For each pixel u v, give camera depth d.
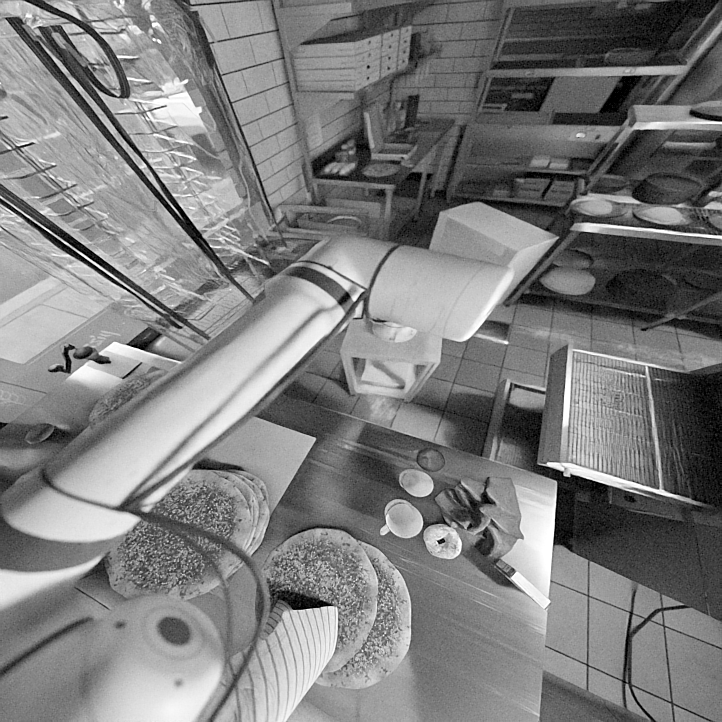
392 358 1.056
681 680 1.018
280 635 0.443
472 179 3.294
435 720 0.487
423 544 0.642
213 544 0.550
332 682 0.513
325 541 0.635
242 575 0.628
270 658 0.400
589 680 1.032
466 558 0.622
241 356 0.252
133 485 0.200
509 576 0.550
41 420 0.906
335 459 0.772
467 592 0.587
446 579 0.602
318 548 0.628
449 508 0.671
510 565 0.610
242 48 1.220
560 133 2.358
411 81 2.493
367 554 0.627
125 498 0.198
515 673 0.515
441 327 0.317
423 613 0.571
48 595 0.178
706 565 0.740
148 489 0.198
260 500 0.663
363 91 1.508
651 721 0.967
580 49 4.423
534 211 3.111
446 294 0.285
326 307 0.300
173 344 1.528
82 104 0.565
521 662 0.522
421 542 0.645
